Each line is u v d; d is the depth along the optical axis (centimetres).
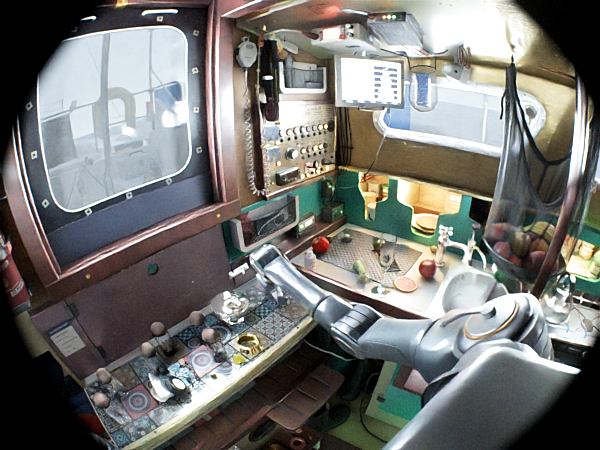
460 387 10.7
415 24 55.2
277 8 58.5
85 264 52.8
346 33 61.3
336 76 77.8
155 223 73.3
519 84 64.6
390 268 102.6
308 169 114.4
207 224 82.0
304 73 91.5
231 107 76.6
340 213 136.3
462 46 59.6
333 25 67.4
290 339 77.3
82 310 52.7
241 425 72.7
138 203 67.1
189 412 50.7
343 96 81.2
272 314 88.1
